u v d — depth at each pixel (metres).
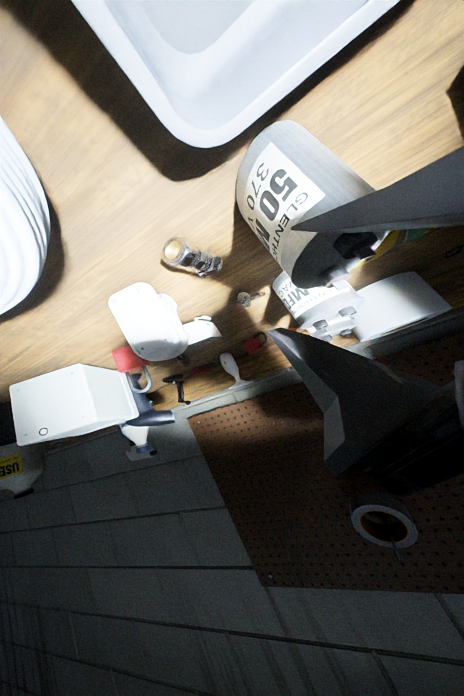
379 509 0.451
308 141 0.104
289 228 0.110
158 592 0.774
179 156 0.113
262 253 0.213
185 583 0.733
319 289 0.234
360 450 0.067
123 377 0.426
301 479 0.590
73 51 0.074
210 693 0.661
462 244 0.353
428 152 0.158
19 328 0.209
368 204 0.058
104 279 0.181
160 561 0.783
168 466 0.810
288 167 0.104
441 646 0.465
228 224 0.165
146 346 0.192
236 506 0.658
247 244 0.194
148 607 0.786
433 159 0.166
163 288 0.218
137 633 0.799
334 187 0.094
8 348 0.237
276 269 0.250
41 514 1.112
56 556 1.030
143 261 0.175
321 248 0.109
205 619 0.691
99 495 0.948
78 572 0.955
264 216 0.123
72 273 0.165
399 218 0.053
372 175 0.163
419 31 0.095
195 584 0.717
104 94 0.085
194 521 0.742
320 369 0.097
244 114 0.084
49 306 0.192
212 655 0.670
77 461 1.033
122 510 0.884
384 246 0.273
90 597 0.911
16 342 0.230
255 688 0.610
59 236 0.134
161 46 0.076
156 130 0.100
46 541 1.074
